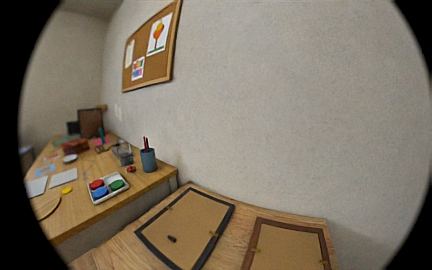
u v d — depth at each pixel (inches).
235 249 8.11
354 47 6.47
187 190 15.65
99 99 43.95
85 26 23.89
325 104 9.20
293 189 11.90
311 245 6.94
